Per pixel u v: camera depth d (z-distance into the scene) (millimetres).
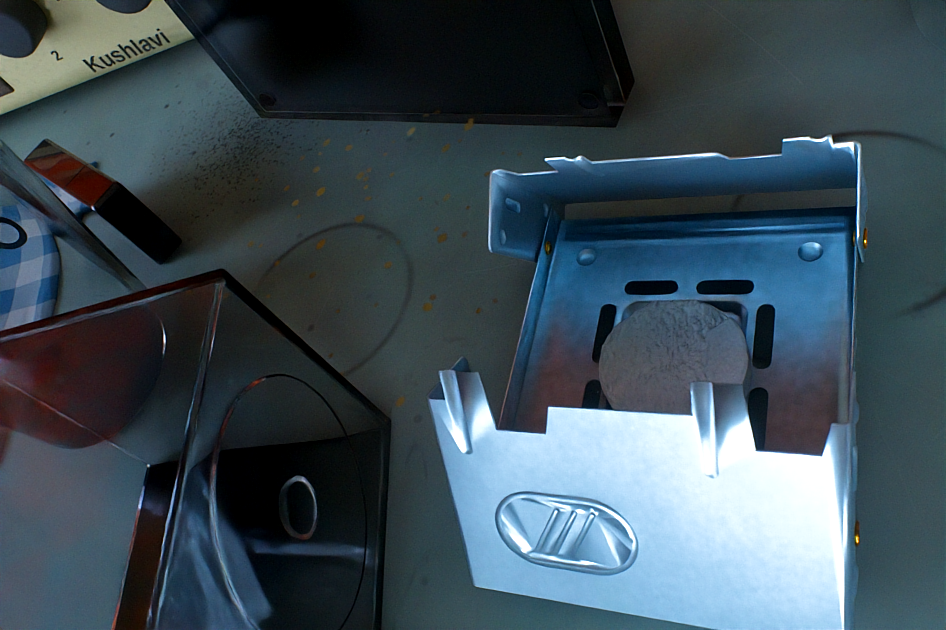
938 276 187
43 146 300
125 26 355
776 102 231
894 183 204
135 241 288
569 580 168
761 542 144
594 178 193
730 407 135
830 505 135
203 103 352
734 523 145
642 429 144
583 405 205
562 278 215
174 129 350
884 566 161
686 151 235
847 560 139
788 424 172
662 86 252
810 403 173
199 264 295
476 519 172
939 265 188
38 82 381
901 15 230
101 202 274
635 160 173
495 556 174
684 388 178
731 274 196
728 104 238
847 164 172
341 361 244
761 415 186
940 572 157
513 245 199
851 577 141
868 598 159
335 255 269
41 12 346
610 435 148
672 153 236
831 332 179
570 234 220
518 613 184
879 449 172
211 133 337
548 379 201
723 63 247
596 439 149
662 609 161
